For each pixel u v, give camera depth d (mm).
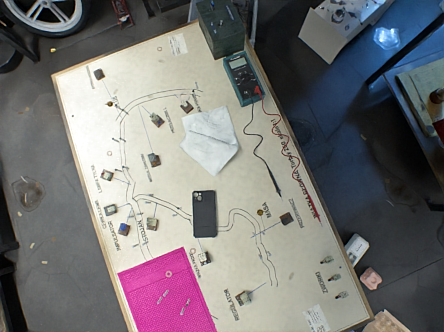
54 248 1518
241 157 773
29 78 1705
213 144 735
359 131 1599
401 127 1598
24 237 1532
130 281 719
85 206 1556
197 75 819
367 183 1545
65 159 1607
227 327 697
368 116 1614
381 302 1433
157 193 761
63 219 1546
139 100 809
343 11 1382
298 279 714
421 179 1542
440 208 1428
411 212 1512
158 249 735
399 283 1447
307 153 1583
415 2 1746
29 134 1639
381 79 1653
